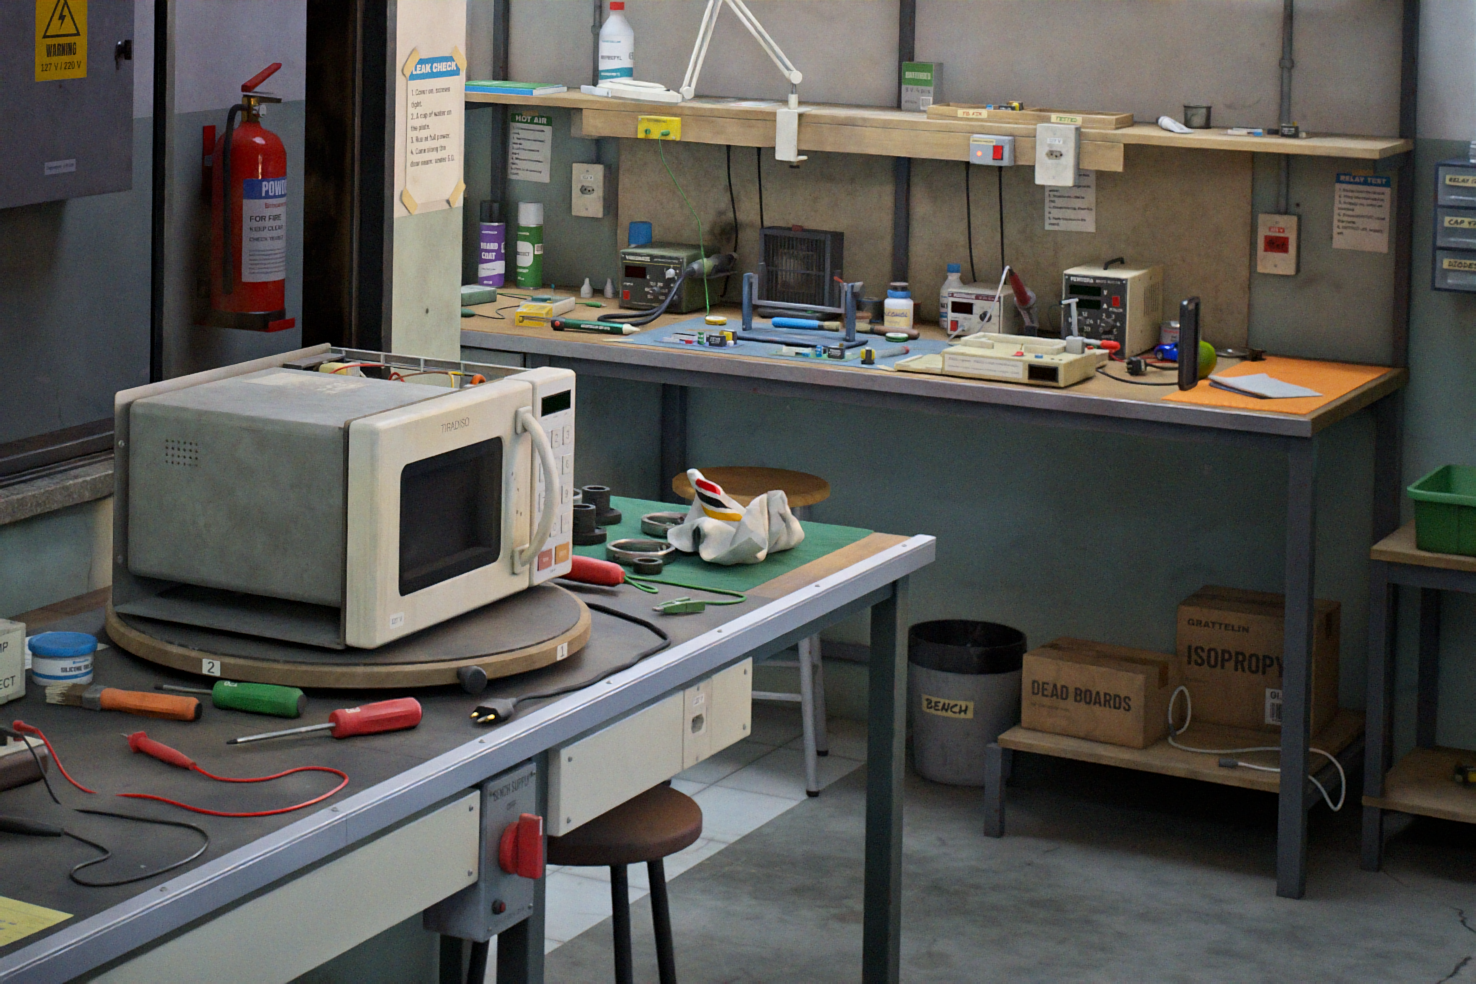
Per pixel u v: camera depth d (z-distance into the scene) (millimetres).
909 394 6026
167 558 3627
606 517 4431
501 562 3703
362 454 3466
